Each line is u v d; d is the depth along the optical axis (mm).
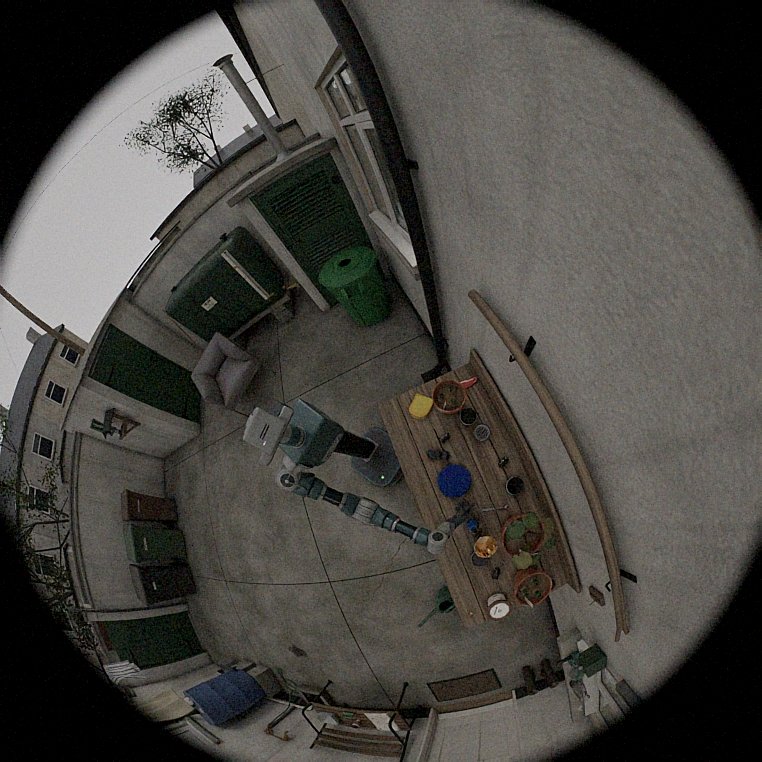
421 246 854
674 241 74
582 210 184
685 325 102
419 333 2306
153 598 1025
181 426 2496
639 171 63
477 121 216
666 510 149
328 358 2529
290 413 600
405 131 426
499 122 183
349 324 2632
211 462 2534
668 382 151
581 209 184
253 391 2725
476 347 1007
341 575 1601
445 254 798
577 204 185
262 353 2947
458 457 989
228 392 2228
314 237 1956
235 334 2801
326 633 1346
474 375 1111
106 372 1417
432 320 1334
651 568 146
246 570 1807
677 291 99
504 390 880
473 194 406
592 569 405
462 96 182
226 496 2256
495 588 692
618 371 256
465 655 977
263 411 561
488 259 531
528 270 396
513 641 919
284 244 1890
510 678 679
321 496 784
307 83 614
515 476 849
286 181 1361
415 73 186
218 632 1436
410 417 1130
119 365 1648
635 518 234
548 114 105
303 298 3126
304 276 2305
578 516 501
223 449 2541
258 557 1846
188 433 2682
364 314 2327
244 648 1299
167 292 2258
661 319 139
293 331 2901
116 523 1415
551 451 620
